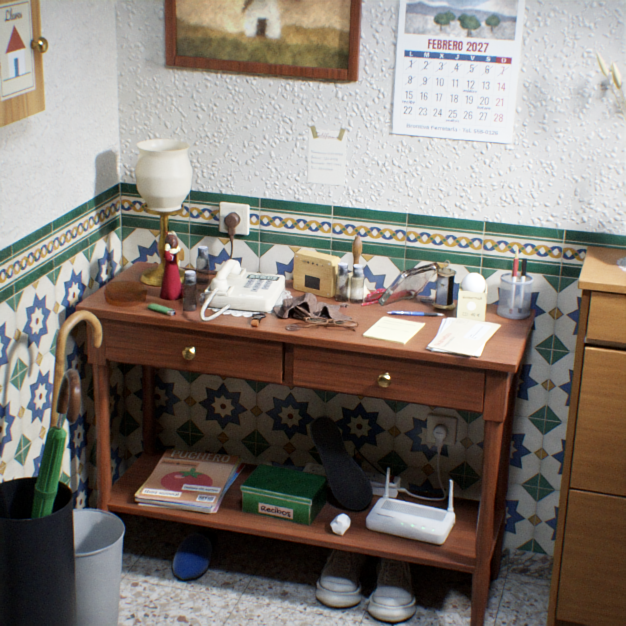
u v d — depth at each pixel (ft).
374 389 9.962
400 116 10.464
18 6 8.738
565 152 10.221
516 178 10.396
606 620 10.454
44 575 9.296
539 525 11.379
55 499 9.719
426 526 10.662
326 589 10.929
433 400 9.857
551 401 10.957
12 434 9.971
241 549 11.799
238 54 10.658
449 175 10.536
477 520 11.013
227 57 10.692
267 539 11.980
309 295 10.322
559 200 10.361
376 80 10.438
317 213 10.962
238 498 11.232
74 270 10.677
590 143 10.146
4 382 9.733
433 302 10.656
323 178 10.837
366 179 10.740
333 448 10.928
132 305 10.439
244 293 10.418
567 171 10.267
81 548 10.728
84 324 11.009
